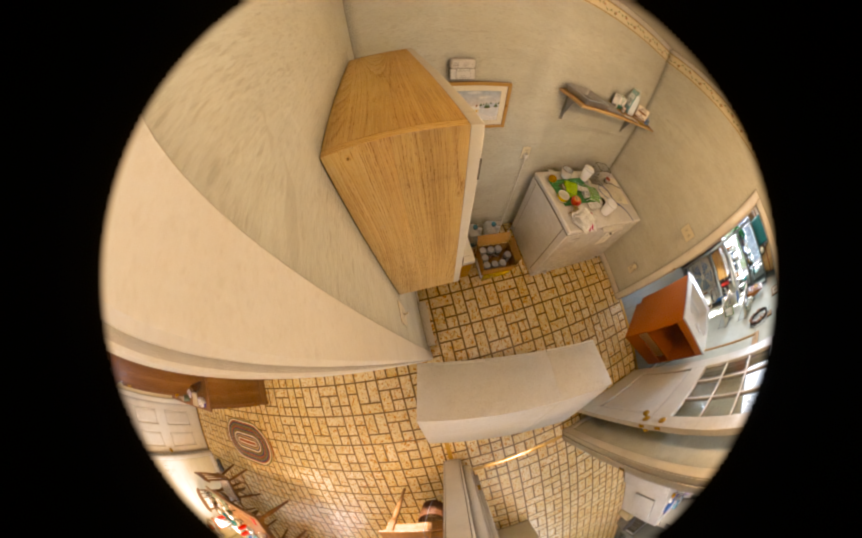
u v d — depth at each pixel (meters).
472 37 0.546
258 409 1.587
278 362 0.088
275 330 0.091
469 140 0.260
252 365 0.078
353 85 0.314
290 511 1.060
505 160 1.407
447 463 1.439
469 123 0.236
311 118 0.196
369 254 0.445
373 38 0.483
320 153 0.231
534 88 0.840
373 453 1.521
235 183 0.081
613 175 1.560
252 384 1.519
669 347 1.380
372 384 1.759
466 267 1.848
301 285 0.130
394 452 1.532
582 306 1.949
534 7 0.324
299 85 0.149
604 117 0.991
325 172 0.247
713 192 0.485
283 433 1.520
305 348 0.116
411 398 1.718
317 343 0.133
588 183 1.432
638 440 0.721
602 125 1.069
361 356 0.212
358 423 1.626
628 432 0.892
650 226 1.290
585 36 0.410
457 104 0.257
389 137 0.230
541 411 1.025
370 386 1.752
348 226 0.327
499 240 1.883
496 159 1.386
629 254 1.651
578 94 0.740
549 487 1.293
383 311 0.455
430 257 0.571
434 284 0.773
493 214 2.060
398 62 0.365
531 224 1.759
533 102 0.939
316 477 1.359
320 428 1.584
